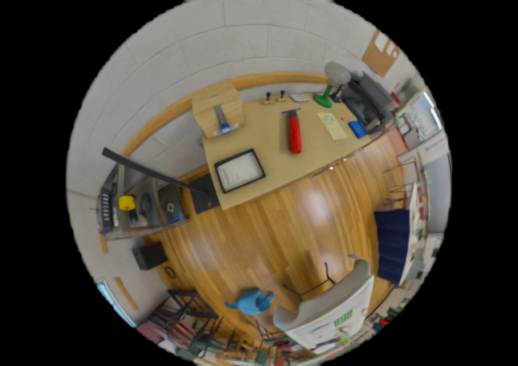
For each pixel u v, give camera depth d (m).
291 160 0.436
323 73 0.462
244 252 1.014
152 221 0.593
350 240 1.018
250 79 0.435
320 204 1.139
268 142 0.453
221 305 0.787
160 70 0.167
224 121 0.388
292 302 0.817
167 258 0.914
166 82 0.242
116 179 0.312
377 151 1.372
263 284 0.912
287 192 1.169
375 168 1.275
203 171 1.213
